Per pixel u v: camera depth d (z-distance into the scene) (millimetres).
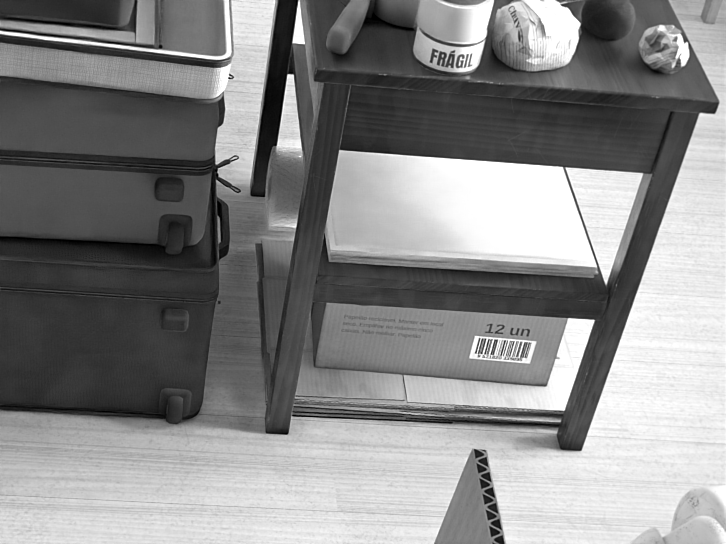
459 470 2390
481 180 2408
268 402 2386
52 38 1821
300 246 2168
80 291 2218
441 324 2418
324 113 2030
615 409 2545
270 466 2347
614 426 2513
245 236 2788
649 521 2355
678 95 2029
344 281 2220
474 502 556
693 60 2109
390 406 2450
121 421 2383
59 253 2199
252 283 2686
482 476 558
